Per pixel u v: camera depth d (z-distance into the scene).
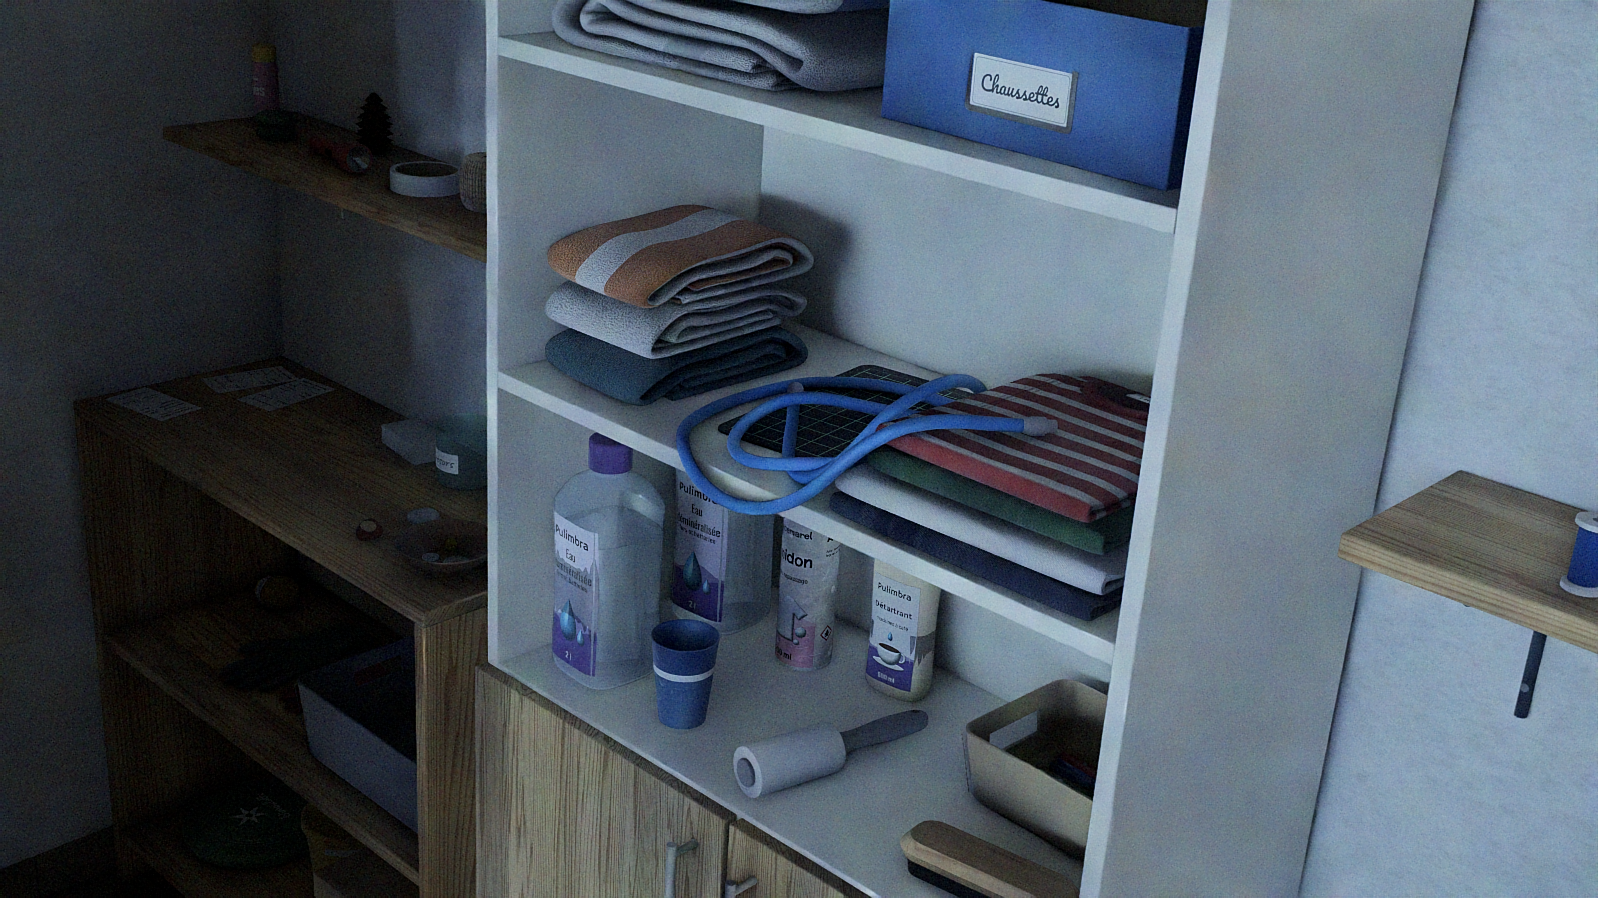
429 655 2.136
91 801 2.927
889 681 1.948
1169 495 1.321
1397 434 1.600
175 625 2.828
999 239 1.826
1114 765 1.395
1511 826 1.611
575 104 1.814
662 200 1.942
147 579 2.820
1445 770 1.644
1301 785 1.684
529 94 1.768
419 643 2.131
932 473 1.500
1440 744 1.641
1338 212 1.382
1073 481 1.446
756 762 1.732
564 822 1.917
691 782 1.777
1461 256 1.522
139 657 2.728
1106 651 1.374
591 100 1.828
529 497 1.932
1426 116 1.443
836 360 1.943
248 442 2.555
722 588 2.035
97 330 2.687
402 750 2.524
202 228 2.761
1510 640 1.571
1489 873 1.637
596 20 1.676
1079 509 1.409
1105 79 1.305
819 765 1.767
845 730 1.885
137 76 2.613
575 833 1.907
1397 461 1.606
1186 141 1.288
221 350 2.850
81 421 2.658
